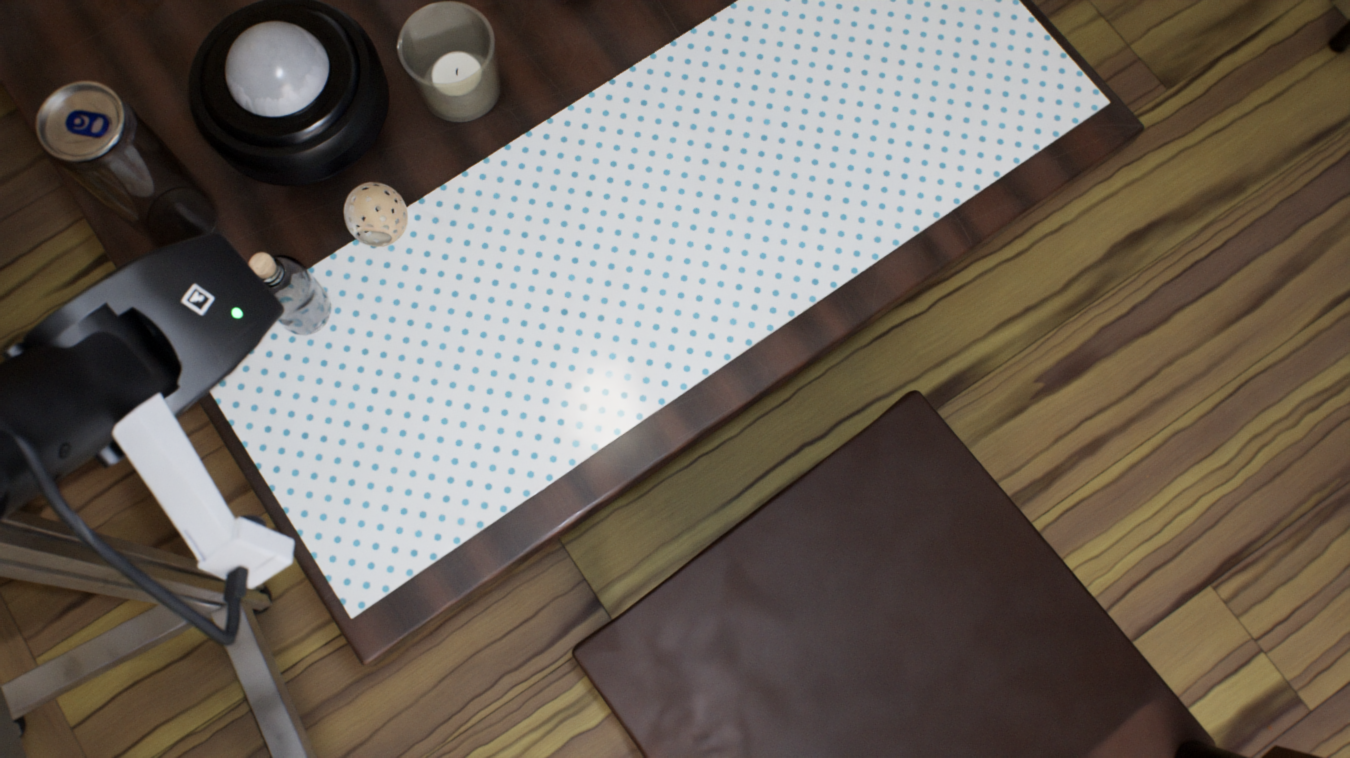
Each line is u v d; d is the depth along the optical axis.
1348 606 1.546
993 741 1.065
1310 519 1.576
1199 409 1.616
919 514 1.119
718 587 1.102
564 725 1.511
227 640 0.613
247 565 0.641
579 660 1.086
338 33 0.862
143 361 0.649
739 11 0.938
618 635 1.091
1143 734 1.066
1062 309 1.656
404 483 0.838
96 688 1.526
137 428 0.626
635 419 0.850
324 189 0.902
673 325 0.869
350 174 0.905
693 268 0.880
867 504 1.122
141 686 1.526
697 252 0.884
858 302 0.876
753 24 0.934
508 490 0.837
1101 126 0.913
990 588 1.101
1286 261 1.673
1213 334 1.645
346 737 1.508
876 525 1.117
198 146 0.912
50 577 1.037
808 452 1.604
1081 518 1.578
